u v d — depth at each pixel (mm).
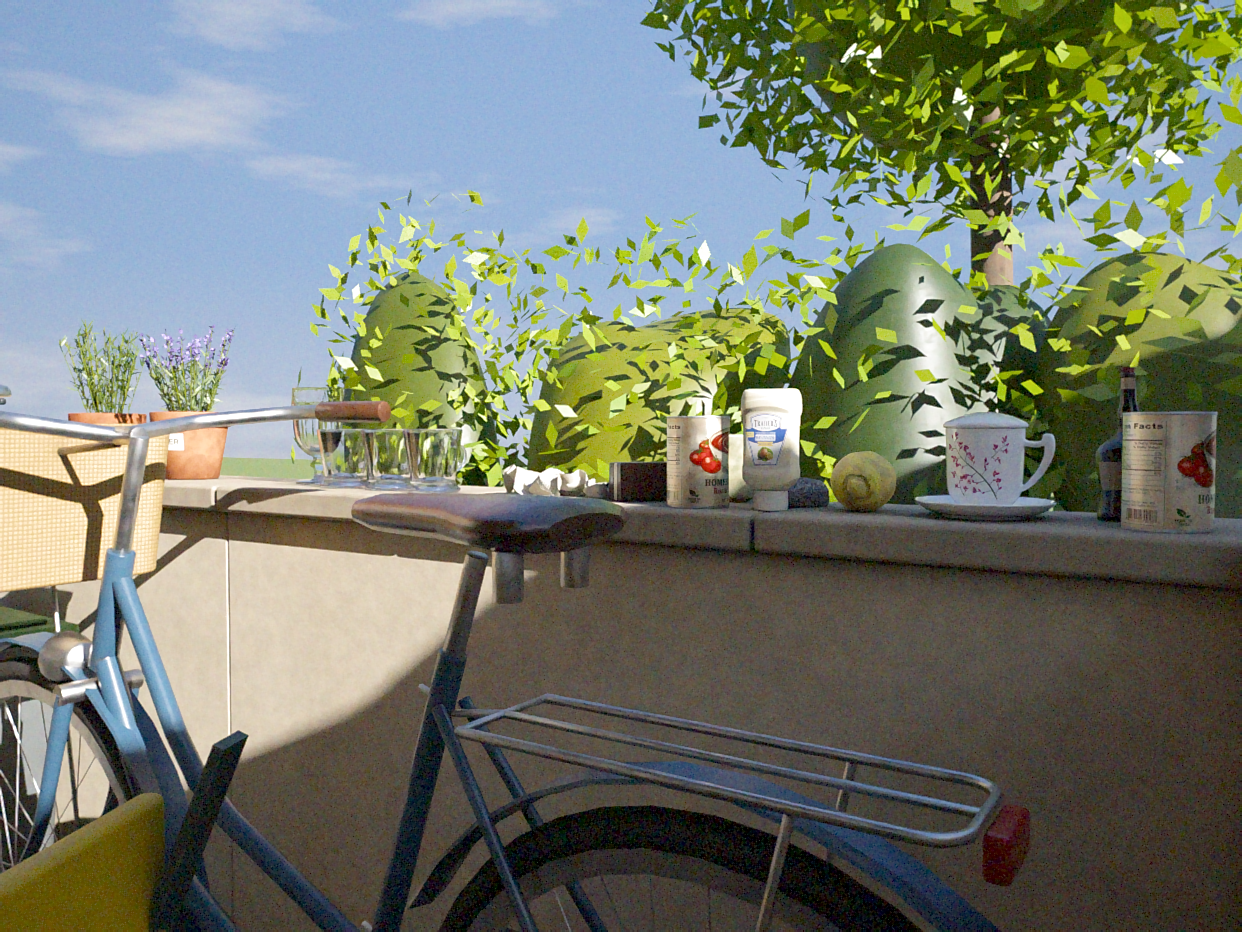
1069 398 2128
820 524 1063
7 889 375
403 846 982
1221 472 2020
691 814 807
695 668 1183
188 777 1185
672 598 1198
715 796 720
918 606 1032
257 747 1657
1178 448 902
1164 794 910
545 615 1307
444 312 3379
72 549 1376
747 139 6675
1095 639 939
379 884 1501
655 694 1215
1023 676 976
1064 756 957
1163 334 2098
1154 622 911
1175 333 2089
